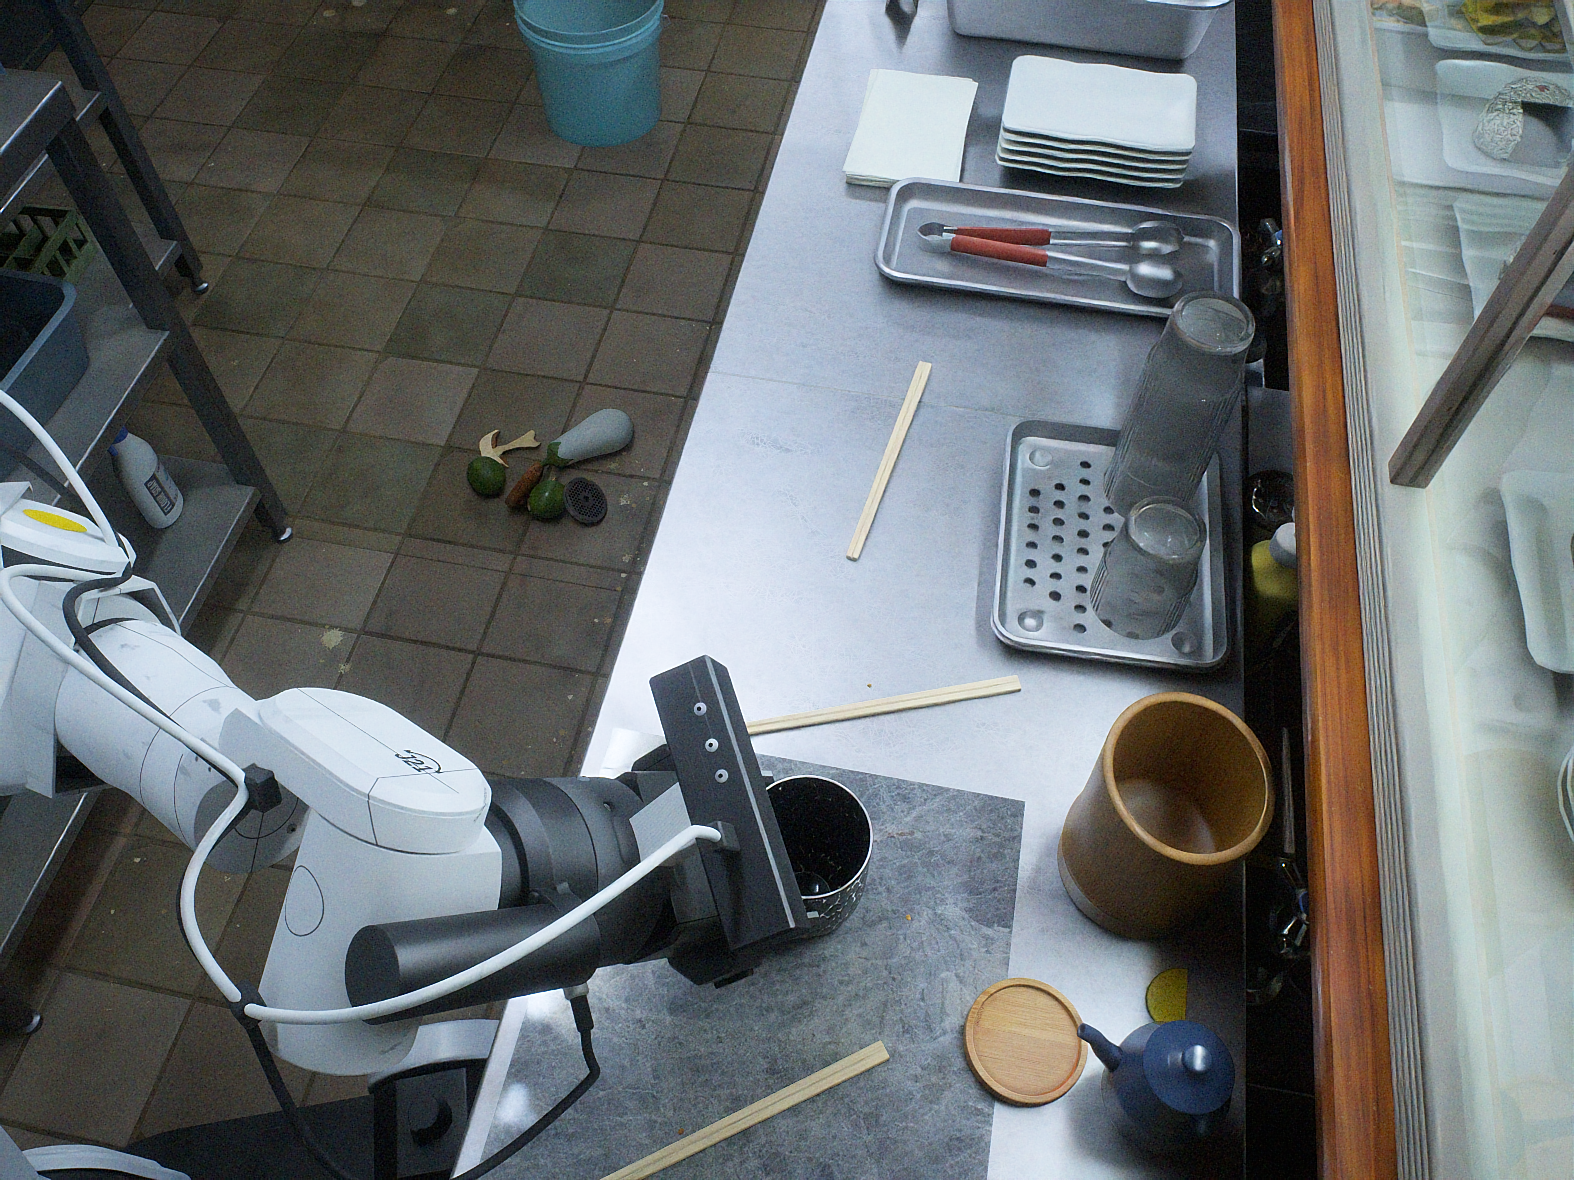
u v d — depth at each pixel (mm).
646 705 838
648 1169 670
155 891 1760
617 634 2000
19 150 1360
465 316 2407
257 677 1957
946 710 835
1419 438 630
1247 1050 864
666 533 918
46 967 1700
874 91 1202
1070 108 1128
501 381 2311
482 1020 1483
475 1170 501
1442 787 562
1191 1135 631
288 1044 468
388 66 2871
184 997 1678
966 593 888
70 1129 1581
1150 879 674
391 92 2814
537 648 1985
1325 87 908
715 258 2498
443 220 2566
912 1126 687
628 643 865
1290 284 820
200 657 579
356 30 2955
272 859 546
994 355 1019
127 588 585
